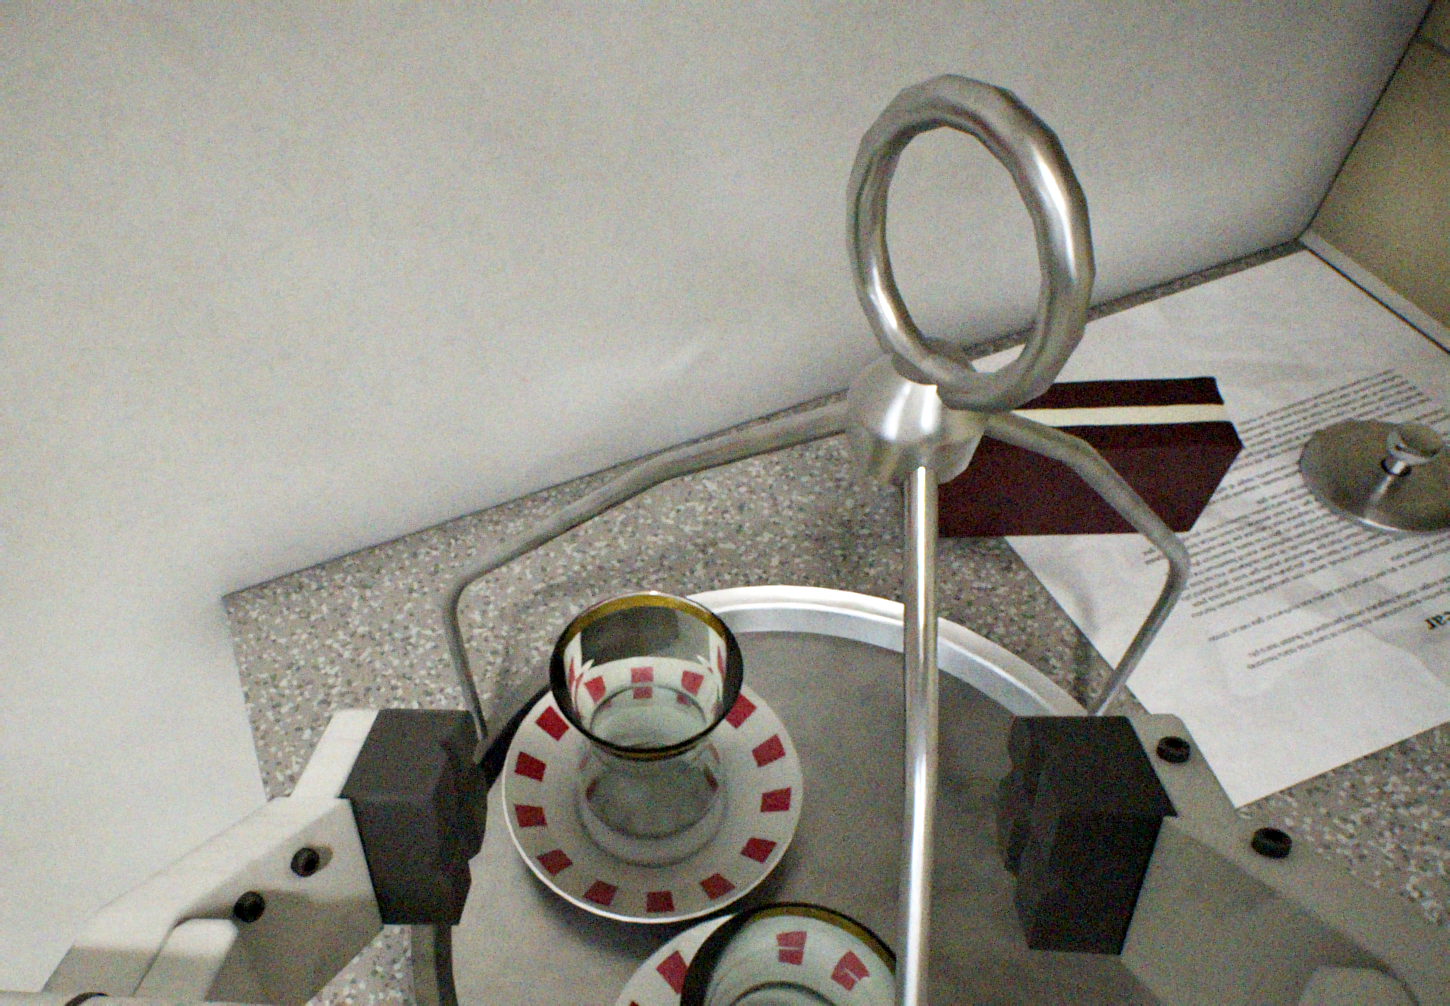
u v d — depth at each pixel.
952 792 0.389
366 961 0.376
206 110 0.318
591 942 0.369
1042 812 0.095
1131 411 0.421
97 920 0.087
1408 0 0.452
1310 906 0.078
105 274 0.346
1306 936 0.078
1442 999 0.070
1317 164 0.513
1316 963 0.078
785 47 0.368
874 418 0.170
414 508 0.479
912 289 0.482
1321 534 0.443
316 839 0.097
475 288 0.400
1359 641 0.413
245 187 0.340
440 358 0.419
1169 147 0.470
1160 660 0.416
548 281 0.409
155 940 0.084
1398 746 0.387
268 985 0.098
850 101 0.394
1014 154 0.130
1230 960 0.085
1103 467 0.223
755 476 0.491
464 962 0.369
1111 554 0.447
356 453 0.442
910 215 0.447
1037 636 0.428
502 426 0.459
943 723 0.406
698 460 0.212
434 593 0.468
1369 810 0.375
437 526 0.490
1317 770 0.384
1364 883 0.079
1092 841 0.091
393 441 0.444
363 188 0.354
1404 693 0.398
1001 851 0.109
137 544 0.439
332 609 0.468
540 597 0.462
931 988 0.350
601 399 0.467
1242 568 0.437
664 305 0.438
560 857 0.371
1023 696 0.399
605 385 0.462
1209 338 0.514
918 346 0.167
